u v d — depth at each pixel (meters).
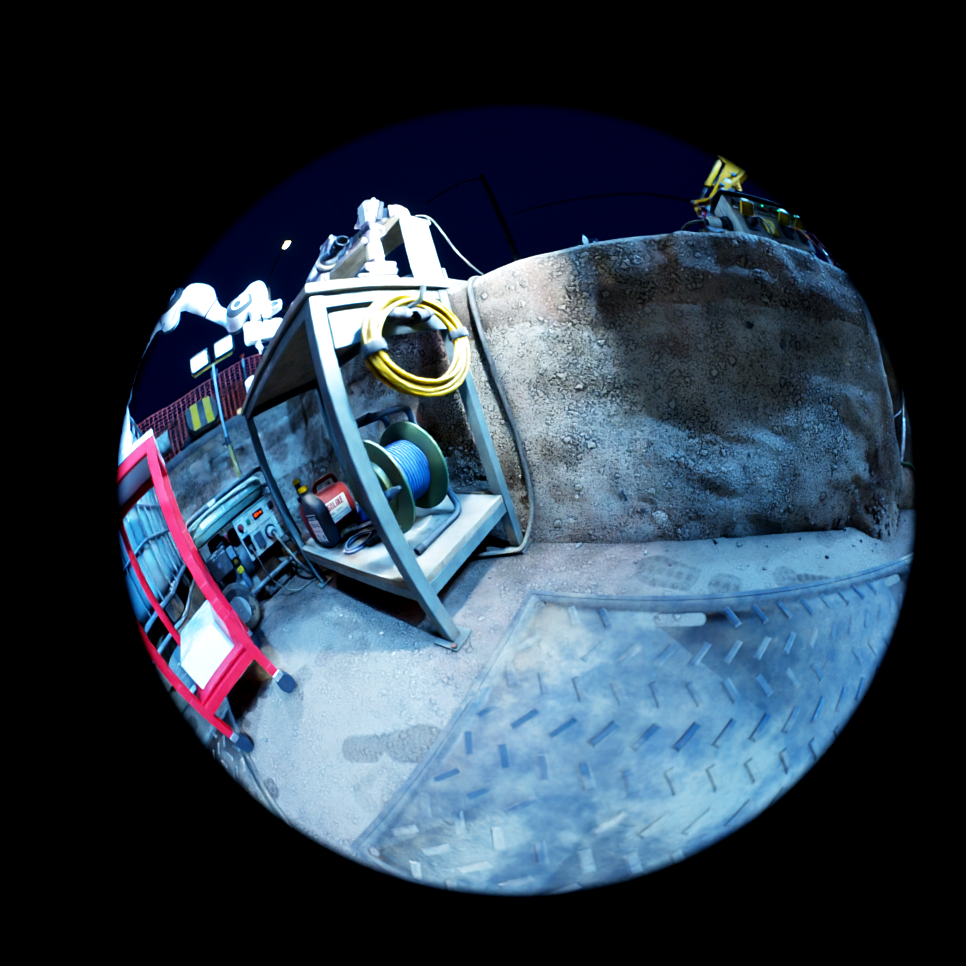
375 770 0.322
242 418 1.837
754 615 0.436
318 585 1.048
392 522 0.533
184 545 0.299
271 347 0.412
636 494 0.806
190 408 1.248
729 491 0.658
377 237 0.419
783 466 0.541
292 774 0.231
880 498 0.277
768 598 0.448
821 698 0.152
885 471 0.243
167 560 0.512
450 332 0.595
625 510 0.831
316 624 0.815
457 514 0.816
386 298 0.417
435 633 0.710
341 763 0.320
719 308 0.461
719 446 0.653
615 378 0.698
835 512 0.450
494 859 0.131
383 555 0.741
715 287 0.417
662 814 0.158
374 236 0.410
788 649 0.308
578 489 0.870
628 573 0.726
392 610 0.831
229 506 0.833
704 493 0.705
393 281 0.469
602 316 0.618
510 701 0.480
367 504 0.500
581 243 0.693
